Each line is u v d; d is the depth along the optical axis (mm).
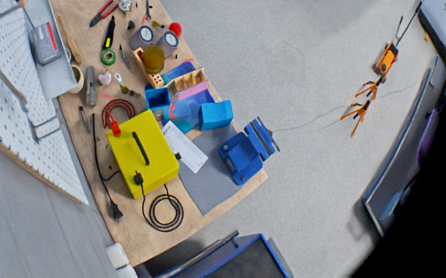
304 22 2416
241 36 2388
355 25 2330
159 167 879
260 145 910
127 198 947
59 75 787
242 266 686
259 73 2170
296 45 2283
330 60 2152
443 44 1735
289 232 1397
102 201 941
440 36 1802
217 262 747
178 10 2592
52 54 795
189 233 849
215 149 1038
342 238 1237
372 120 1739
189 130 1092
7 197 277
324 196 1490
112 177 998
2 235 212
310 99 1975
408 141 1355
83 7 1498
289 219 1456
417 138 1332
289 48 2274
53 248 323
